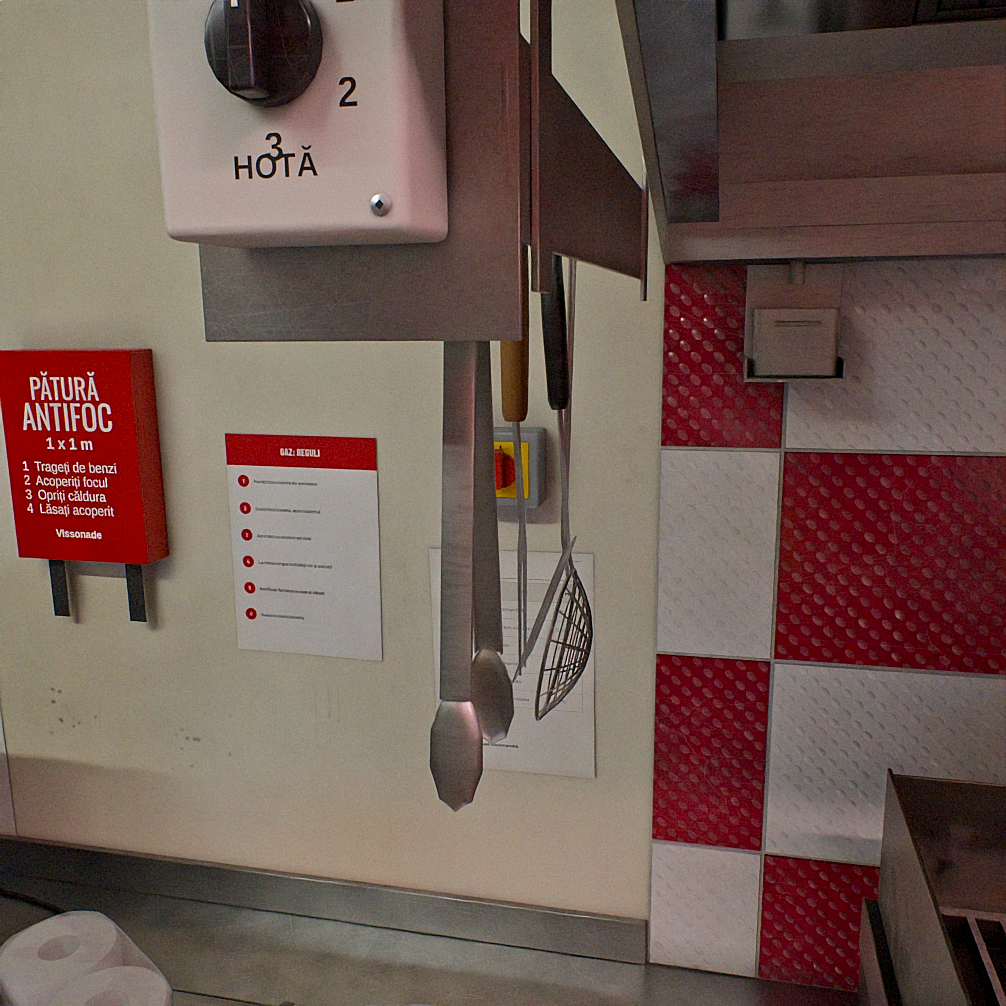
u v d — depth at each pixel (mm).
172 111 355
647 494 1140
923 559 1075
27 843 1457
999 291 1003
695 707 1172
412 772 1291
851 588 1099
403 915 1326
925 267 1015
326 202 348
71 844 1447
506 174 385
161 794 1395
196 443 1266
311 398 1215
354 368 1194
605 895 1261
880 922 932
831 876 1175
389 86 334
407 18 334
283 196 351
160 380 1260
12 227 1265
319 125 343
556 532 1176
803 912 1193
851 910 1178
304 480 1239
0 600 1392
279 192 351
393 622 1252
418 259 401
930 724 1110
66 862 1447
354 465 1218
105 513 1259
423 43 352
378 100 336
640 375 1114
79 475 1257
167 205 363
